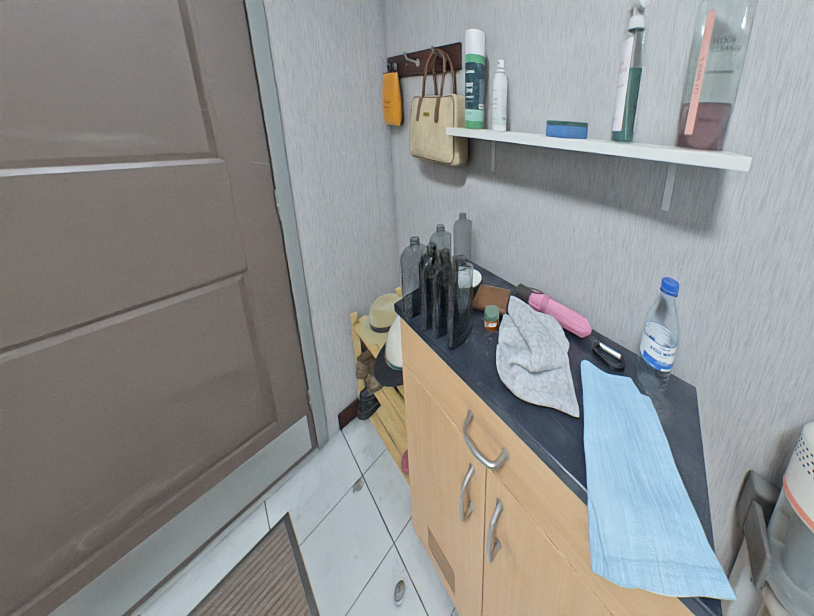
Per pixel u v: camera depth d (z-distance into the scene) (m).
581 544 0.402
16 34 0.515
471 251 0.971
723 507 0.546
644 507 0.343
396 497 1.034
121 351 0.677
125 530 0.731
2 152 0.520
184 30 0.687
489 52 0.776
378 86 1.156
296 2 0.872
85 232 0.609
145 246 0.685
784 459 0.470
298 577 0.840
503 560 0.557
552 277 0.746
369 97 1.129
